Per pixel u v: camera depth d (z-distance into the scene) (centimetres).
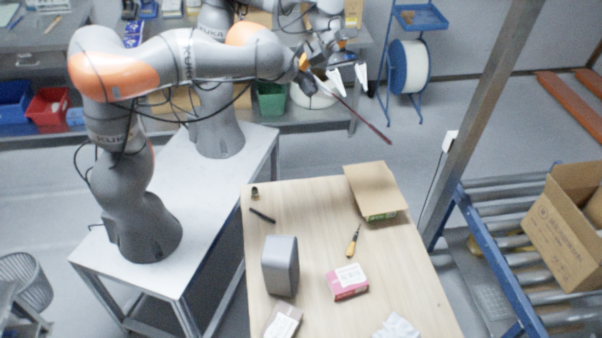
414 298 137.6
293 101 298.3
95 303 206.5
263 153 188.3
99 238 152.9
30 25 232.0
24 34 224.8
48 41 220.5
